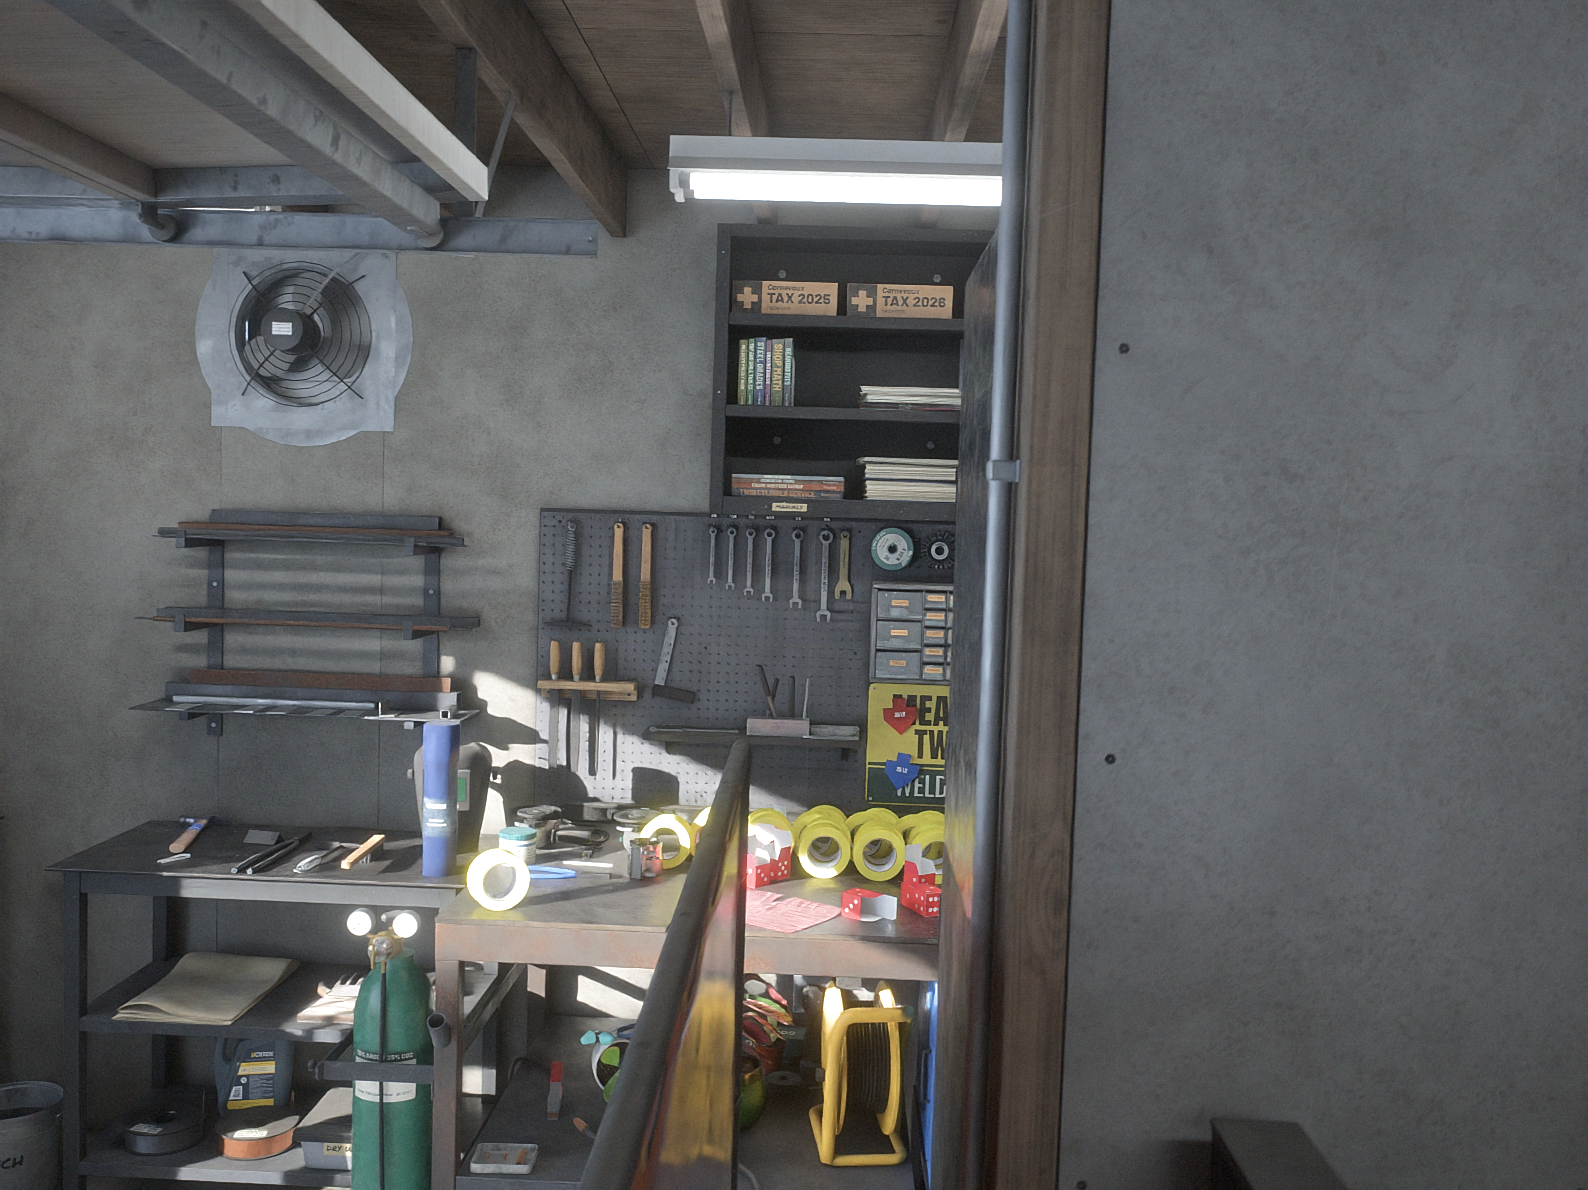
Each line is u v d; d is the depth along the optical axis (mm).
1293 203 997
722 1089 1341
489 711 3859
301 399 3945
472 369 3808
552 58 2778
